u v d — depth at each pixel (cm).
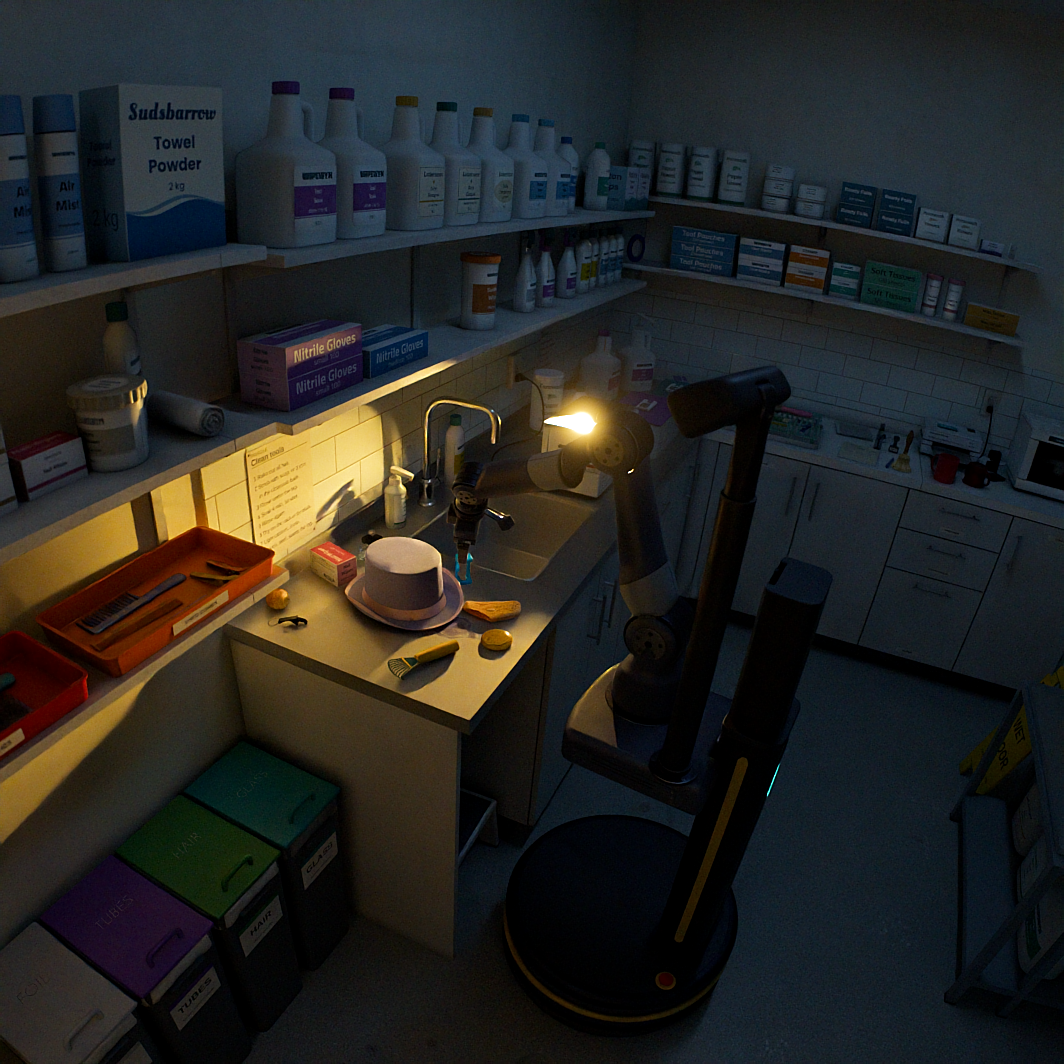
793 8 256.1
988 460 293.1
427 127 177.7
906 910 198.1
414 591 162.2
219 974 133.7
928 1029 162.8
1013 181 249.0
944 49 238.6
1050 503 256.4
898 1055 157.0
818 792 242.5
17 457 91.9
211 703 163.1
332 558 174.8
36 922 120.8
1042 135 236.1
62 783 126.5
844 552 289.4
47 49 86.4
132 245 94.7
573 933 165.9
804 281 288.4
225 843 144.7
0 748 88.7
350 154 129.1
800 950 187.5
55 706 96.7
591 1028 158.1
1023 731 222.9
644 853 188.4
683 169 292.2
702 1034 165.5
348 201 132.9
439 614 167.5
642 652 135.7
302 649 153.4
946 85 244.6
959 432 282.5
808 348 314.9
